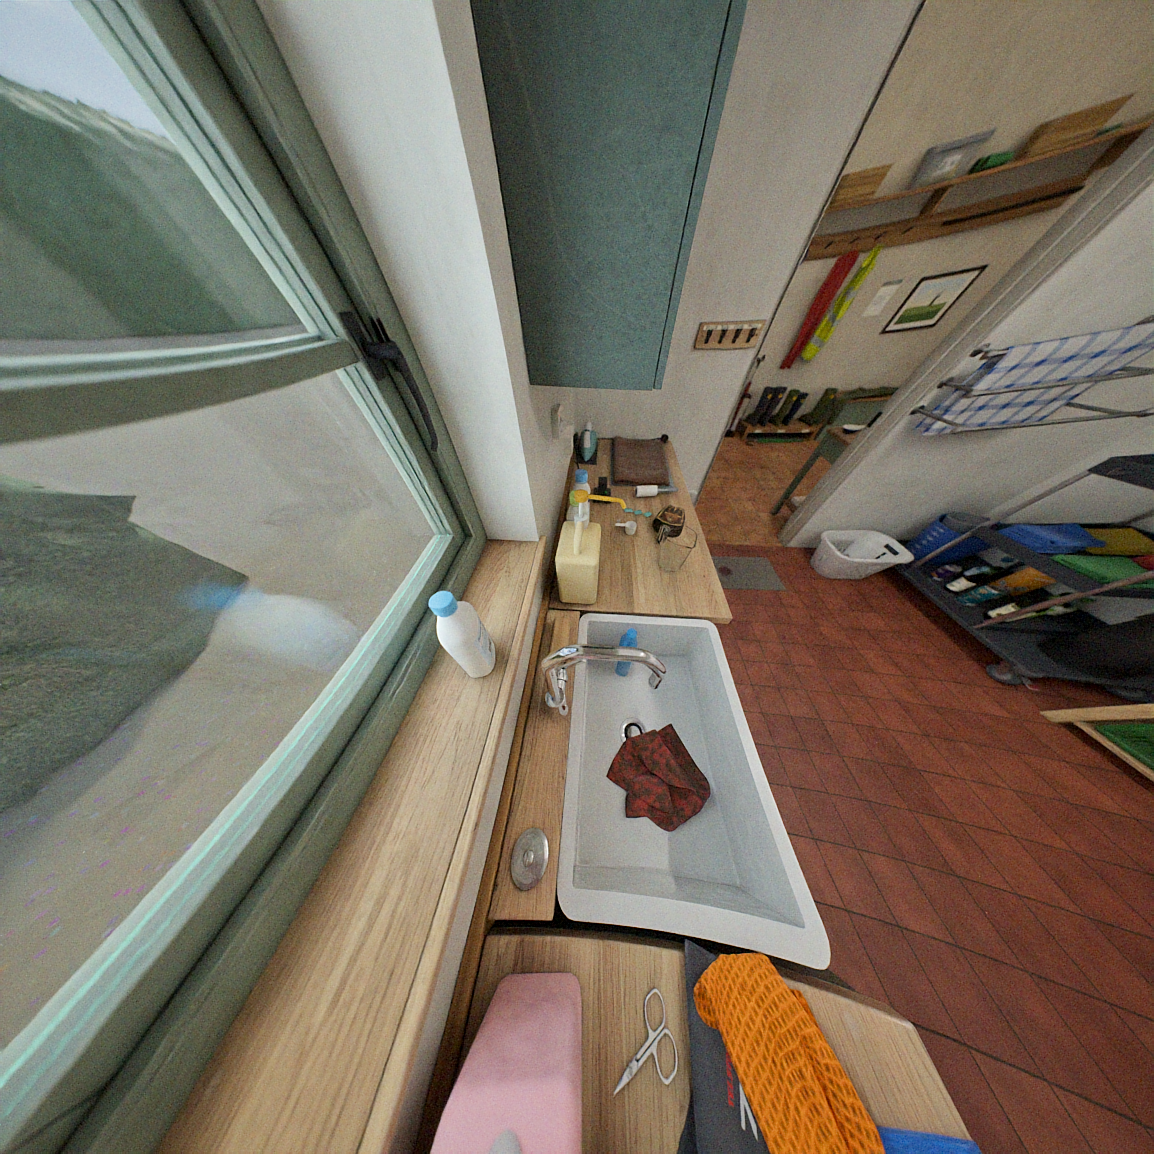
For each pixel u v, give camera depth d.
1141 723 1.632
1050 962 1.190
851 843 1.278
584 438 1.533
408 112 0.349
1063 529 1.731
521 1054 0.345
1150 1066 1.122
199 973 0.314
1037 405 1.596
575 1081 0.329
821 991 0.492
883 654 1.840
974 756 1.525
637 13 0.389
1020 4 2.542
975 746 1.553
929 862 1.278
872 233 3.001
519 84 0.413
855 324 3.420
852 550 2.339
